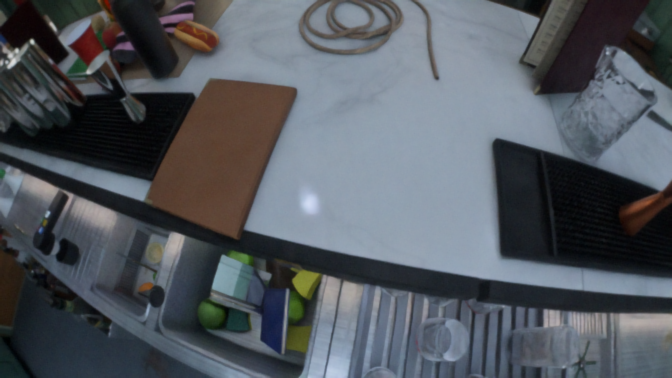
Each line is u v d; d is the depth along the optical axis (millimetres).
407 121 352
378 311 490
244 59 424
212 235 301
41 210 605
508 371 423
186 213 300
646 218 224
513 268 267
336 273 288
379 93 374
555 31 326
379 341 455
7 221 596
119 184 337
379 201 308
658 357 349
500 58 408
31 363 1037
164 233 657
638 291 233
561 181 303
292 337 640
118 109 395
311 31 439
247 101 366
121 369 1103
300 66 406
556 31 297
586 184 291
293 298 622
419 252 282
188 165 328
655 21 848
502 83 382
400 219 298
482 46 421
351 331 479
